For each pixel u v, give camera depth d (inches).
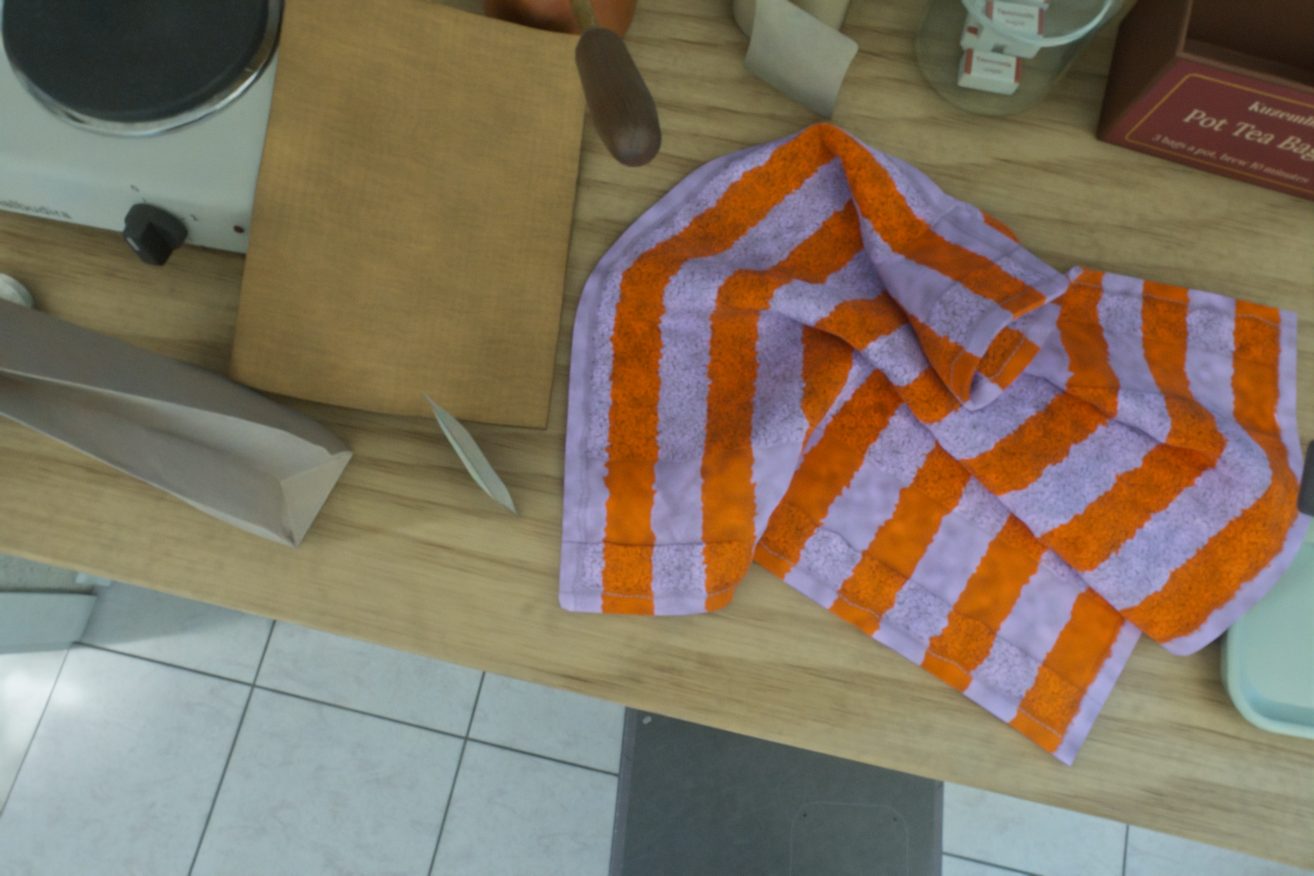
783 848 37.09
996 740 14.55
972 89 17.53
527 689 47.41
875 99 17.39
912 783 37.90
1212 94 15.27
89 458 15.13
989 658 14.72
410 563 14.90
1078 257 16.73
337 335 15.00
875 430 15.60
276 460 13.45
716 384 15.66
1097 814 14.35
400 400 15.27
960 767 14.43
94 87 14.14
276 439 12.63
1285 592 15.11
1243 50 17.68
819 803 37.57
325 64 14.96
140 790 45.49
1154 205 17.06
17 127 14.35
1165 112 16.02
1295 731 14.23
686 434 15.30
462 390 15.44
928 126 17.29
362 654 47.52
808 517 15.18
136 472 9.84
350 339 15.08
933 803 37.73
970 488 15.41
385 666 47.42
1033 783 14.41
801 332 15.90
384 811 45.67
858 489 15.33
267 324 14.58
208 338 15.72
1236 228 17.00
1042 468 14.90
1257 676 14.75
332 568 14.83
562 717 47.13
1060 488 14.84
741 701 14.56
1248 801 14.46
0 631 41.18
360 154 15.20
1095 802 14.37
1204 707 14.80
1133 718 14.71
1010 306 14.02
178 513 14.96
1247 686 14.66
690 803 37.39
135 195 14.43
